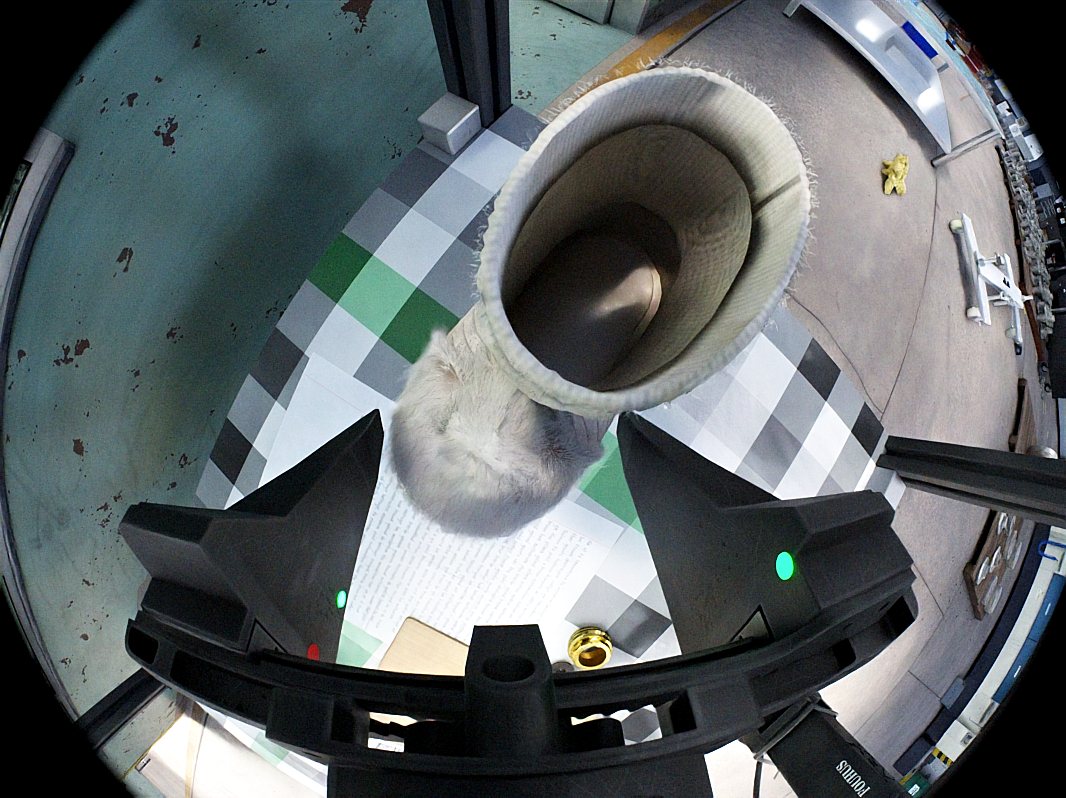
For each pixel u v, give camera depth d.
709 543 0.079
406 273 0.317
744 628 0.064
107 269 0.256
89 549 0.352
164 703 0.799
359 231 0.315
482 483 0.099
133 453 0.455
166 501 0.616
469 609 0.324
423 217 0.316
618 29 1.092
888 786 0.060
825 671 0.052
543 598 0.326
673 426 0.326
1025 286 1.118
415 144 0.728
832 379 0.331
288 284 0.688
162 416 0.510
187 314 0.463
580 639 0.308
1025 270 1.112
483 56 0.221
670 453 0.098
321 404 0.316
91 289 0.241
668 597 0.097
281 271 0.641
